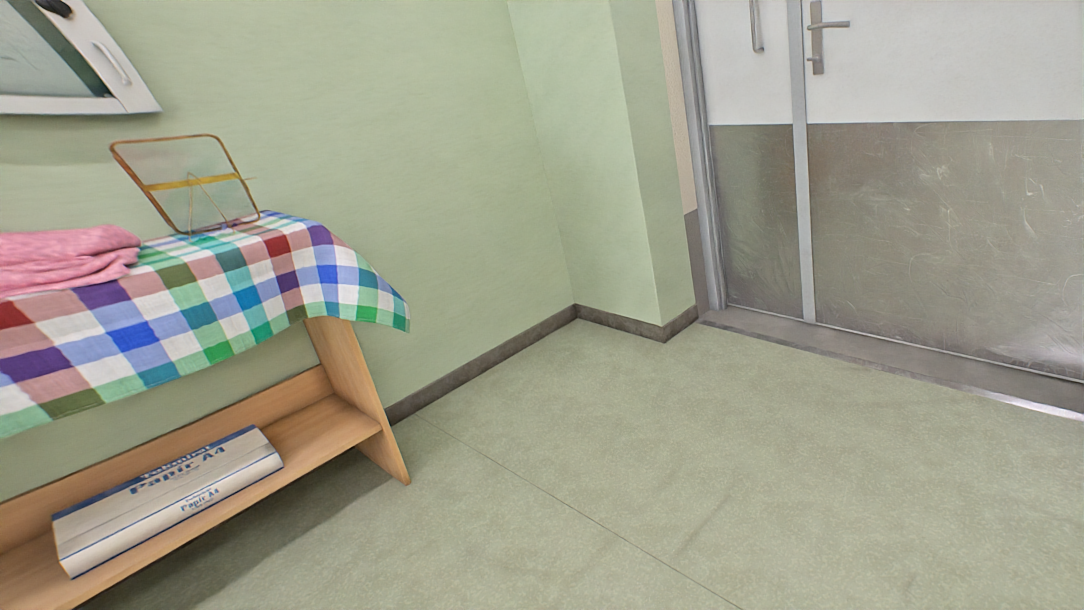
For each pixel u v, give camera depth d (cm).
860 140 187.0
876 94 178.9
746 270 235.9
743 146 215.1
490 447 184.7
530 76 220.9
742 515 146.0
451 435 193.3
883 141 182.6
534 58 215.8
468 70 206.4
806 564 130.9
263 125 163.4
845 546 133.8
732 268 240.2
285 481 149.3
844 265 207.1
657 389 200.7
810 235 210.6
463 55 204.2
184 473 149.2
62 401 117.5
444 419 202.4
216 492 144.1
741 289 241.4
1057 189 158.3
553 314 250.5
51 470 148.8
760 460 162.7
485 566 142.5
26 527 147.8
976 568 124.6
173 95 150.0
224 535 166.6
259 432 160.6
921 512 139.5
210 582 153.0
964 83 162.9
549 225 242.1
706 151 223.2
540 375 220.0
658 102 207.7
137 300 120.5
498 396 210.9
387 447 170.3
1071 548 126.8
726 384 197.9
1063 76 148.7
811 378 194.6
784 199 212.4
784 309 231.2
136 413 154.4
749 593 126.3
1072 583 120.3
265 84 162.5
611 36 188.9
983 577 122.7
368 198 187.1
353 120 180.5
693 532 143.3
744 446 168.7
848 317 214.1
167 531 139.7
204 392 162.5
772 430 173.4
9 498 146.4
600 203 222.7
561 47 205.0
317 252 143.0
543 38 209.0
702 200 229.9
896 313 201.5
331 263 144.0
